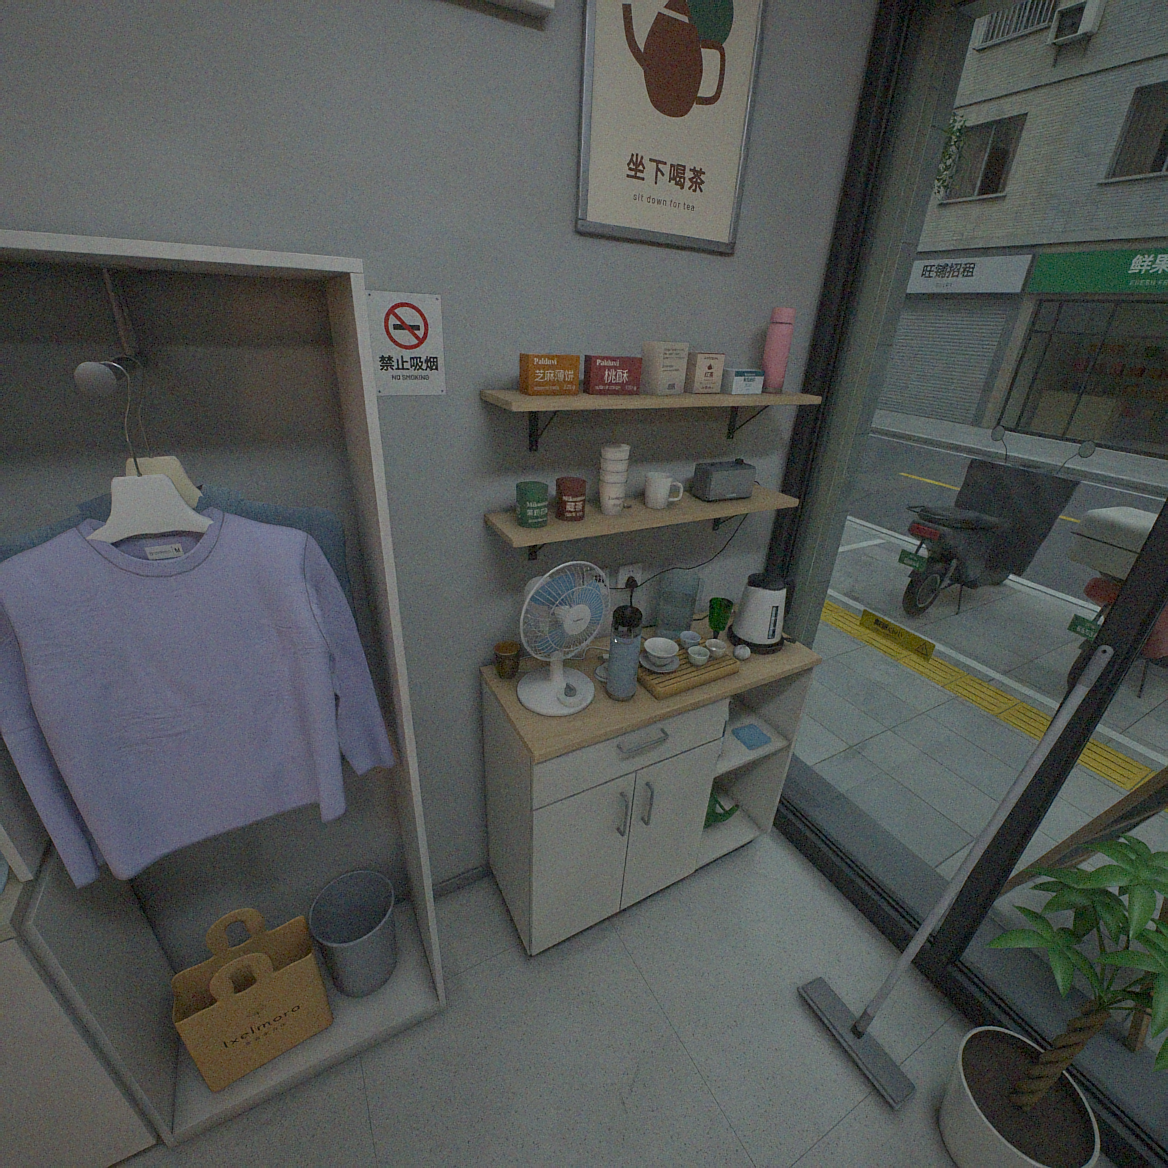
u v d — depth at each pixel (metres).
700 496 1.585
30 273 0.842
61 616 0.796
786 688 1.851
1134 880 0.915
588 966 1.694
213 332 0.983
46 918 0.938
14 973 0.895
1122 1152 1.296
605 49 1.094
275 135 0.916
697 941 1.782
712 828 2.081
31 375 0.889
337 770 1.070
